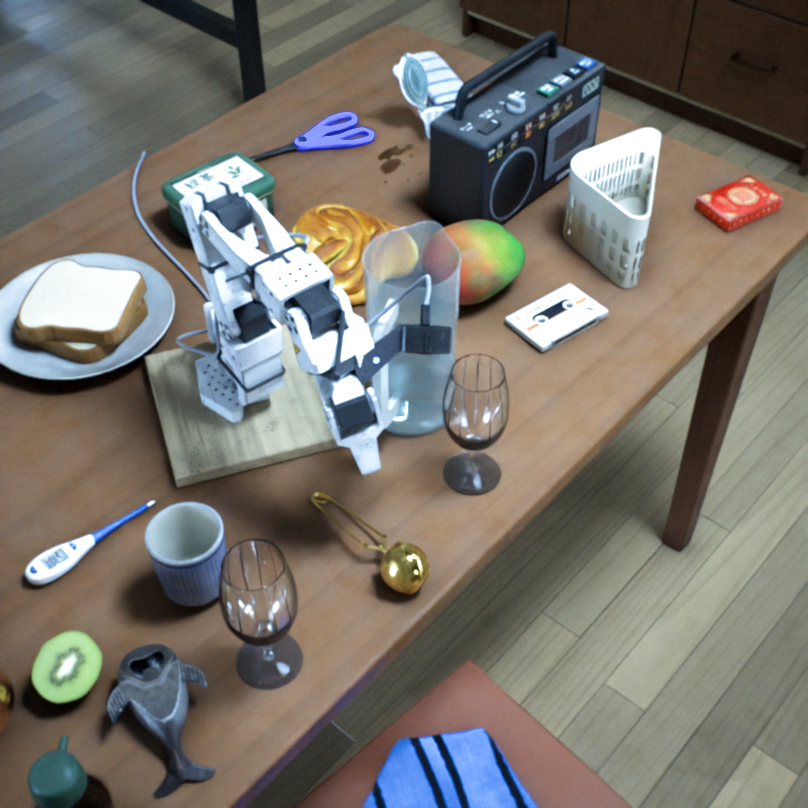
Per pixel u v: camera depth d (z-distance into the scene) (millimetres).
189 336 1256
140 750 913
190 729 925
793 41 2468
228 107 2887
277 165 1486
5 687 900
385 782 1159
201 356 1210
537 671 1749
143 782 894
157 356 1210
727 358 1573
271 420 1144
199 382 1161
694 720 1691
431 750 1175
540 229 1388
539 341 1232
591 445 1142
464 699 1241
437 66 1617
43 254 1358
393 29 1740
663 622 1810
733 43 2568
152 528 971
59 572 1022
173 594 982
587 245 1333
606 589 1855
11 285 1281
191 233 1007
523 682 1736
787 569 1881
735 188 1414
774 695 1719
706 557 1899
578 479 2019
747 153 2732
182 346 1135
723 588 1855
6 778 896
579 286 1313
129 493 1099
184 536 1012
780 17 2462
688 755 1652
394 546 1005
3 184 2656
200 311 1285
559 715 1697
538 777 1178
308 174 1472
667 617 1817
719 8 2543
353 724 1689
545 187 1430
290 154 1504
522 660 1763
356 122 1547
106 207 1424
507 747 1201
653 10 2659
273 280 917
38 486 1106
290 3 3277
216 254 1007
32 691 950
